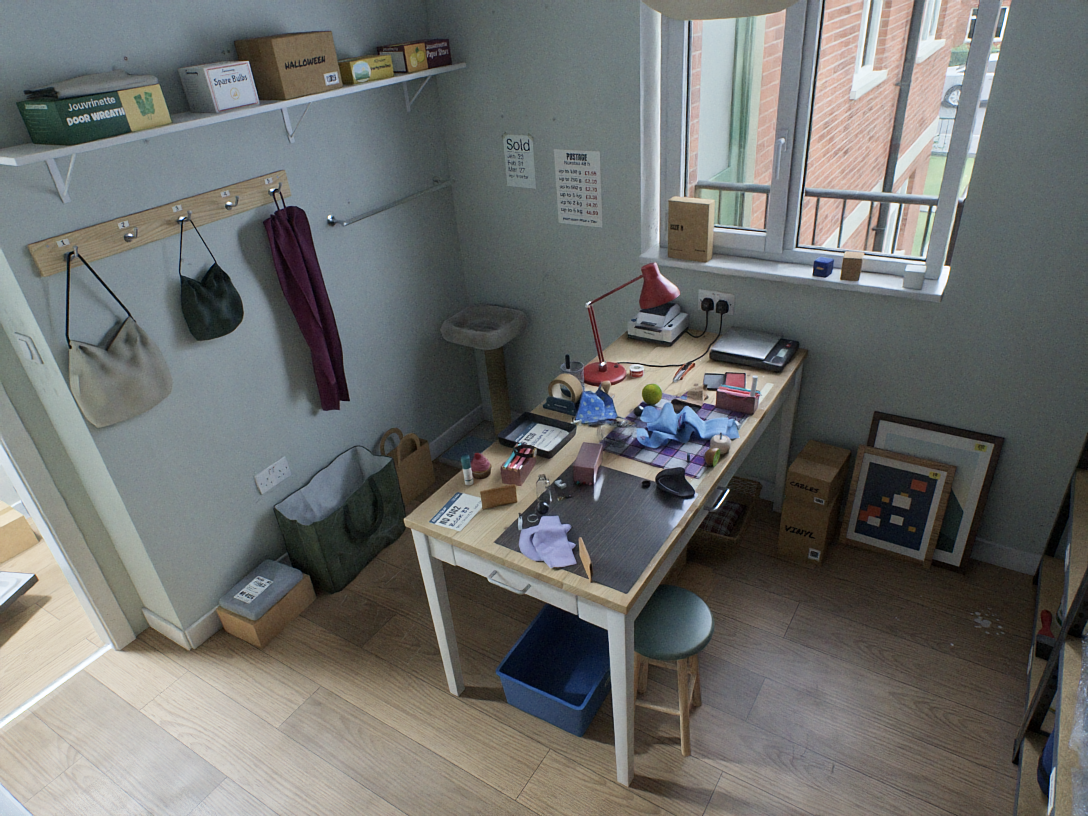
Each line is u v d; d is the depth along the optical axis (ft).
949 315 7.973
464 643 8.589
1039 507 8.441
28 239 6.415
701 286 9.416
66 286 6.642
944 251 7.986
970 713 7.335
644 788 6.917
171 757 7.593
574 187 9.725
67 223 6.644
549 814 6.773
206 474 8.457
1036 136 6.825
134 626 9.046
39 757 7.719
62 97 5.882
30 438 7.517
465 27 9.476
